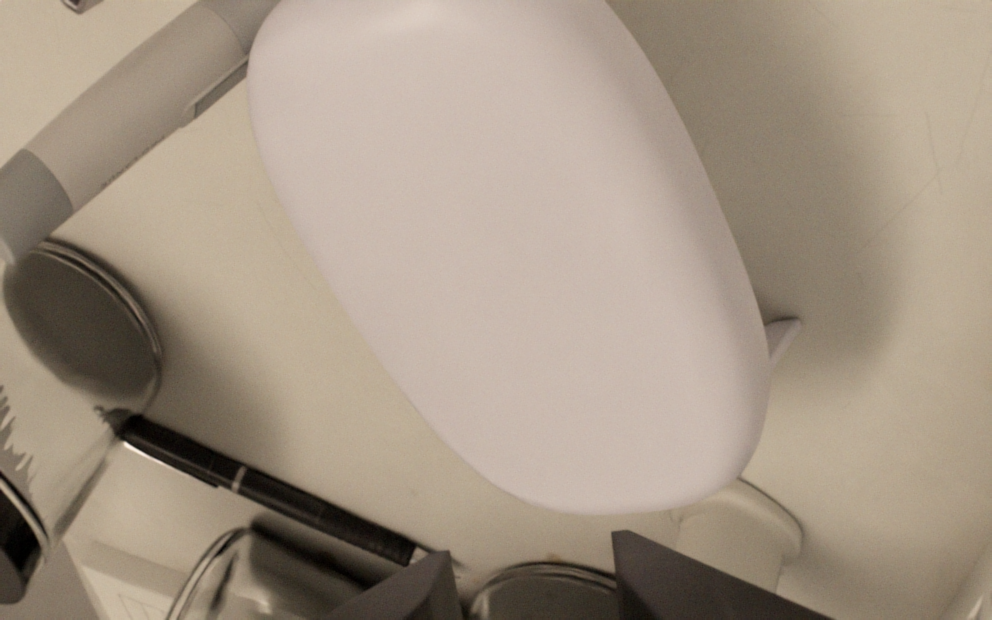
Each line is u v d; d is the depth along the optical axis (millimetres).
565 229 174
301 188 188
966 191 216
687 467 204
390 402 323
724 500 295
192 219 298
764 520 296
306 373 327
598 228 173
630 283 178
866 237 233
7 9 267
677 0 210
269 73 175
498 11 156
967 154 210
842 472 283
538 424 206
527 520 341
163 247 310
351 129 174
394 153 174
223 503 397
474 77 161
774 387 271
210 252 305
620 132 164
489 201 174
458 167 171
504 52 158
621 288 179
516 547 353
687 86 223
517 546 353
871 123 214
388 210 182
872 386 260
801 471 288
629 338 185
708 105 224
